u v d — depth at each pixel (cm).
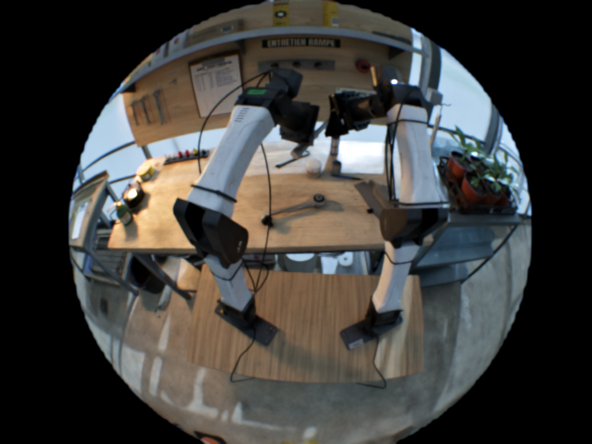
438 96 85.8
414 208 33.7
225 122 96.0
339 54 69.2
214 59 65.6
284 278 74.5
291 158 102.5
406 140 33.8
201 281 73.4
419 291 70.6
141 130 89.1
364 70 70.8
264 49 66.6
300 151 58.5
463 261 114.1
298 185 93.2
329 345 62.5
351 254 147.0
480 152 73.2
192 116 90.1
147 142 96.8
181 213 31.0
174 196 91.7
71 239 82.2
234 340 63.1
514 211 81.7
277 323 66.4
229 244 34.5
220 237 31.3
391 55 64.0
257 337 63.0
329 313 68.0
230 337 63.5
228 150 32.2
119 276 139.7
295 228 82.1
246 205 87.9
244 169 35.7
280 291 72.1
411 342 61.1
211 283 73.1
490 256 114.3
